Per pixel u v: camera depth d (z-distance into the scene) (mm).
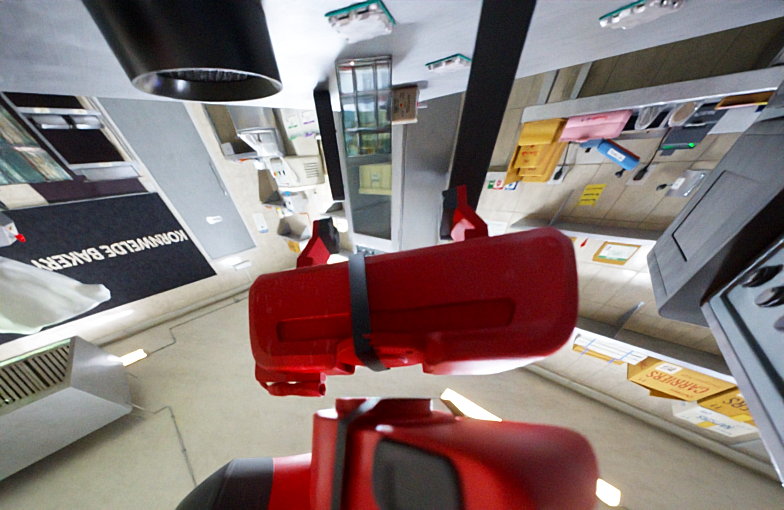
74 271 2473
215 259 3402
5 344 2404
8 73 153
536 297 85
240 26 101
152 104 2282
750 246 115
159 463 1749
